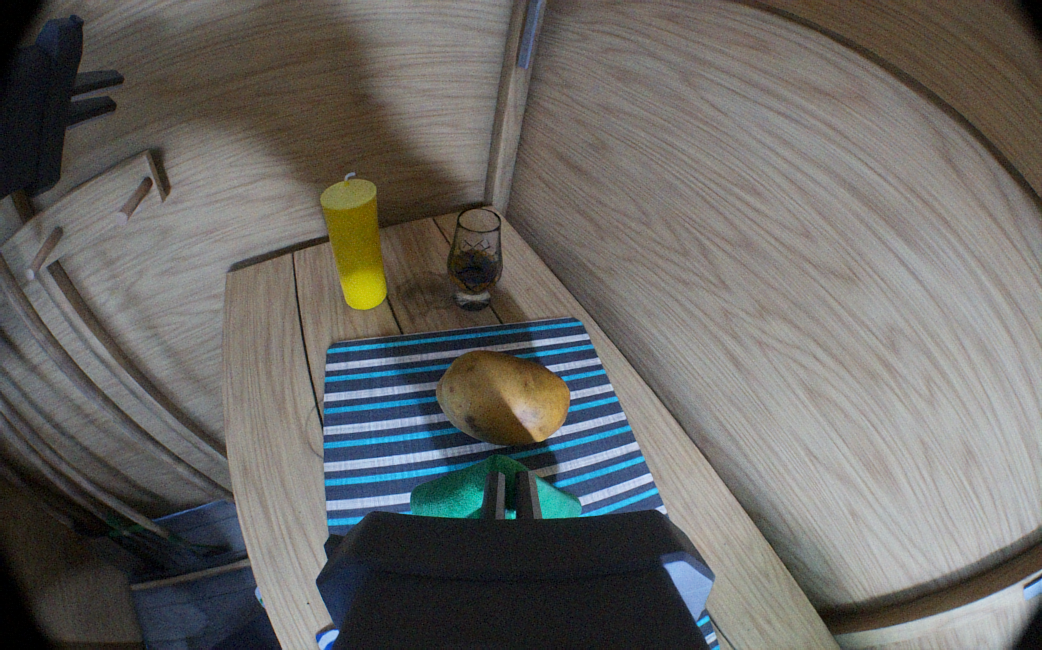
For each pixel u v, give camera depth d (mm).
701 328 343
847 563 209
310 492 240
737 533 277
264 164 346
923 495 143
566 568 73
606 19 296
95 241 213
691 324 354
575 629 55
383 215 521
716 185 278
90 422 310
